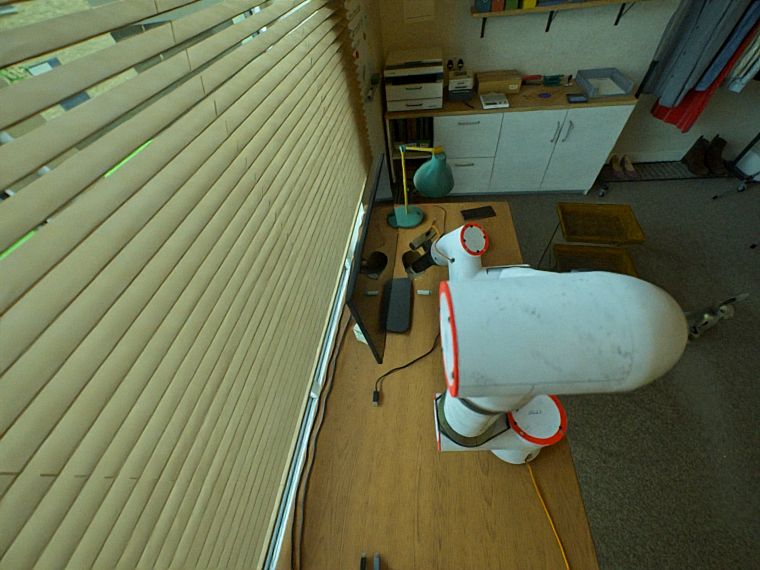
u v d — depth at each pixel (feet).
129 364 1.032
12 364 0.737
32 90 0.808
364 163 4.595
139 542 1.091
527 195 8.083
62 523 0.892
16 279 0.767
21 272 0.779
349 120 3.793
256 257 1.758
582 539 1.949
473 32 6.464
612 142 6.638
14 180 0.737
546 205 7.744
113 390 0.977
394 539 2.038
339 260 3.422
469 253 2.064
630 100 5.938
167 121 1.166
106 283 0.994
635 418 4.434
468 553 1.958
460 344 0.737
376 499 2.190
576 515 2.028
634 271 4.934
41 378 0.804
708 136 7.780
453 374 0.779
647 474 3.998
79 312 0.920
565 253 5.526
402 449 2.382
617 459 4.135
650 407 4.508
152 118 1.147
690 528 3.627
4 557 0.773
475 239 2.100
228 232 1.583
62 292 0.860
